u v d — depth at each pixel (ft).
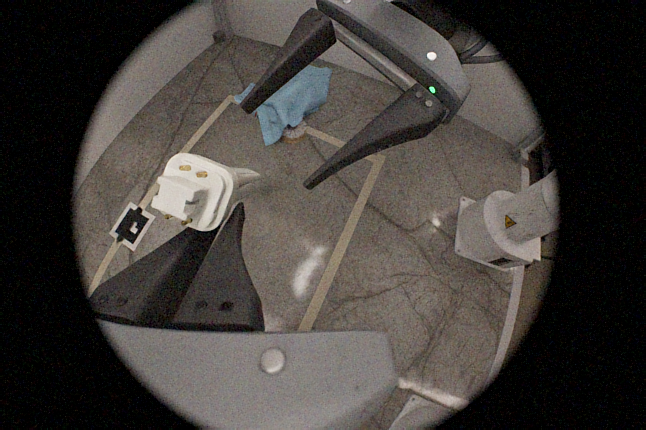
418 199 1.394
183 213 0.270
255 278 1.168
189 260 0.317
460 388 1.005
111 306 0.193
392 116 0.414
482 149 1.590
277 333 0.168
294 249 1.236
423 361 1.059
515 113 1.410
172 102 1.580
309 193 1.365
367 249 1.260
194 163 0.320
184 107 1.565
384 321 1.126
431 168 1.487
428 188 1.428
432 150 1.545
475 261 1.268
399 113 0.410
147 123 1.499
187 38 1.594
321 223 1.299
